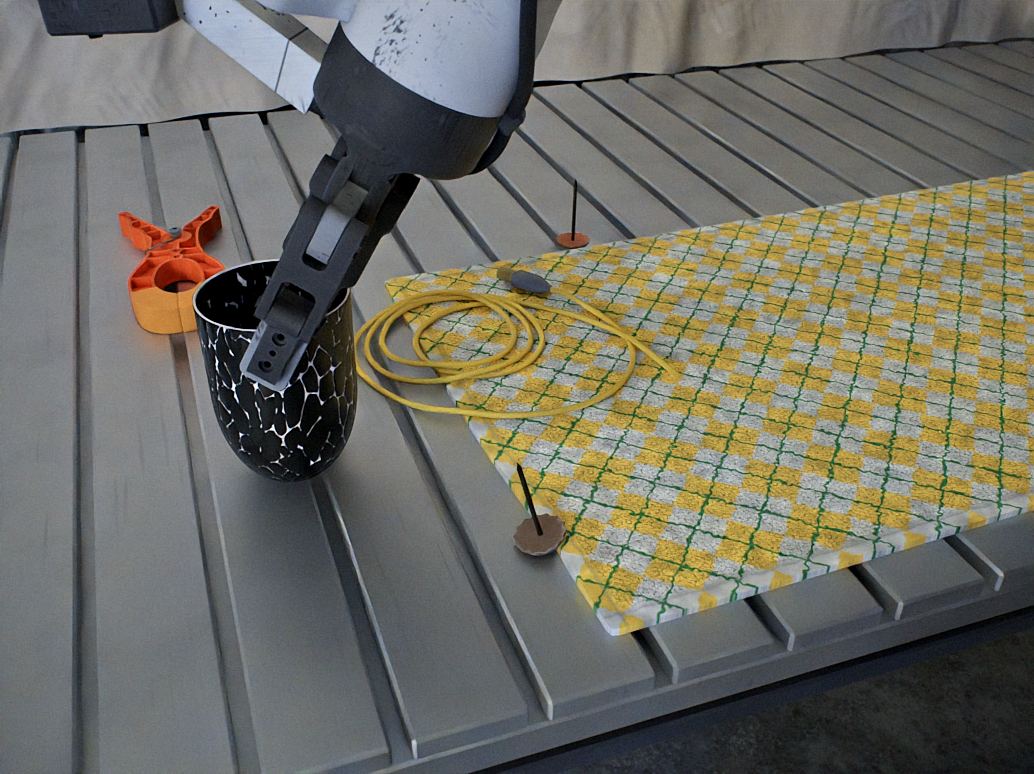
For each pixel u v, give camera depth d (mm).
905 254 742
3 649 423
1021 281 709
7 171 877
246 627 435
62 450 537
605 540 478
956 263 731
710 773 1231
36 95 935
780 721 1297
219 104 995
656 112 1018
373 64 379
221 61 974
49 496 506
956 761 1251
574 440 544
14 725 391
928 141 958
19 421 559
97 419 561
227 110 1000
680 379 594
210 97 989
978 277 713
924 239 765
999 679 1360
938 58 1208
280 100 1012
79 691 413
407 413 579
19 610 441
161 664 417
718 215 807
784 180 871
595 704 414
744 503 502
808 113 1022
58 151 903
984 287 700
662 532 484
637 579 457
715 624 440
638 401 577
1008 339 641
